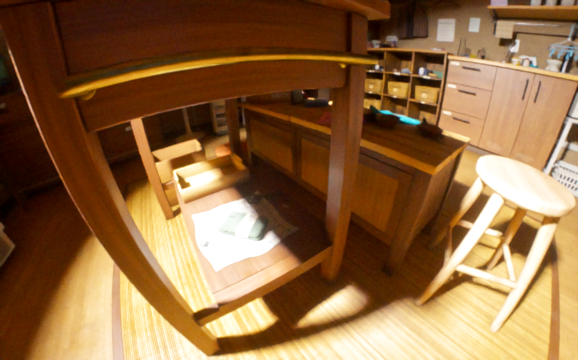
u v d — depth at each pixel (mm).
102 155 185
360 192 635
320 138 709
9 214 851
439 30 1721
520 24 977
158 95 183
